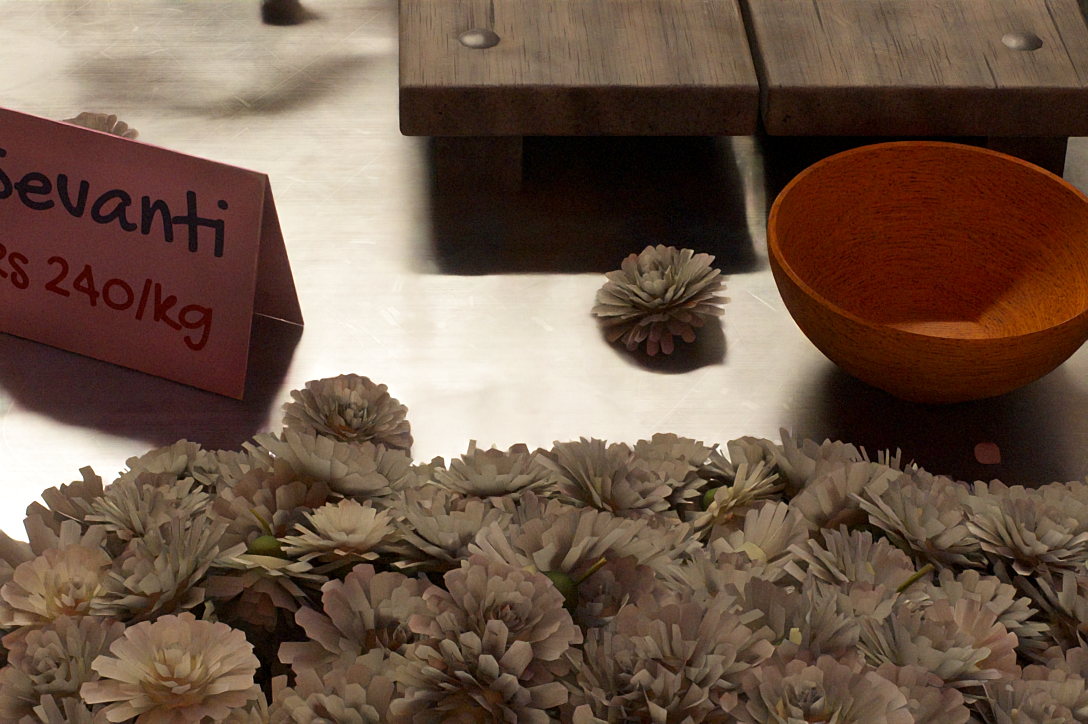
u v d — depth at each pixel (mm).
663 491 815
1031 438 925
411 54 1016
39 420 915
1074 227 950
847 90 1007
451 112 1003
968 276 972
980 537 834
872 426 928
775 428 925
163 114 1072
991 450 912
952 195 975
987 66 1023
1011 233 969
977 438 924
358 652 691
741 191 1041
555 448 857
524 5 1052
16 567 761
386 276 989
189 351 928
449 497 765
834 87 1007
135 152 913
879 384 907
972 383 891
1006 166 965
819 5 1059
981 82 1012
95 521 814
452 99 1000
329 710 646
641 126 1010
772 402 937
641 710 620
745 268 1000
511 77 1004
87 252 931
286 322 964
